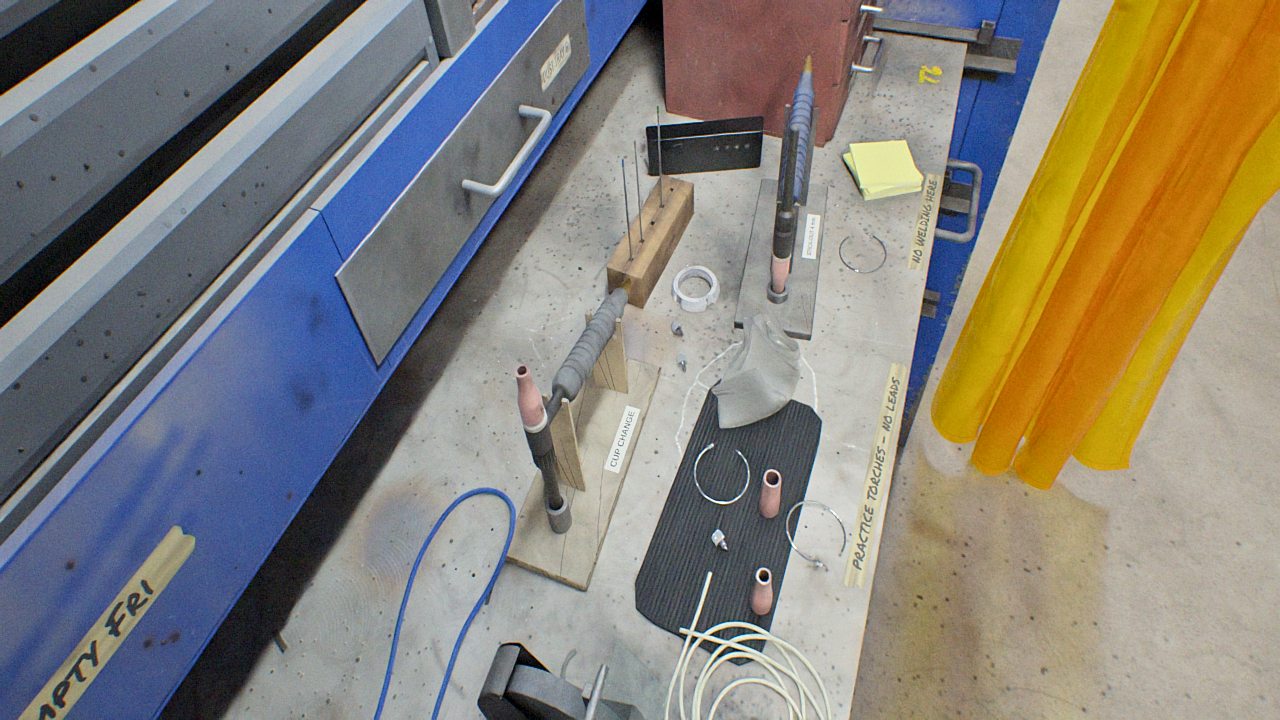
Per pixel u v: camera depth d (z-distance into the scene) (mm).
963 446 1698
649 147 904
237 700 588
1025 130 2374
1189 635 1397
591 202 924
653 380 727
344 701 578
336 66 484
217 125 450
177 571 432
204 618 459
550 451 558
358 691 582
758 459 666
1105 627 1423
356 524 675
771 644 569
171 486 415
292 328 476
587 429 700
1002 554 1533
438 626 607
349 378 541
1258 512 1527
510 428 723
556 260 865
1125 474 1611
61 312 355
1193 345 1798
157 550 414
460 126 600
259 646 614
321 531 675
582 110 1055
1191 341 1805
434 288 621
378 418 749
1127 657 1386
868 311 764
